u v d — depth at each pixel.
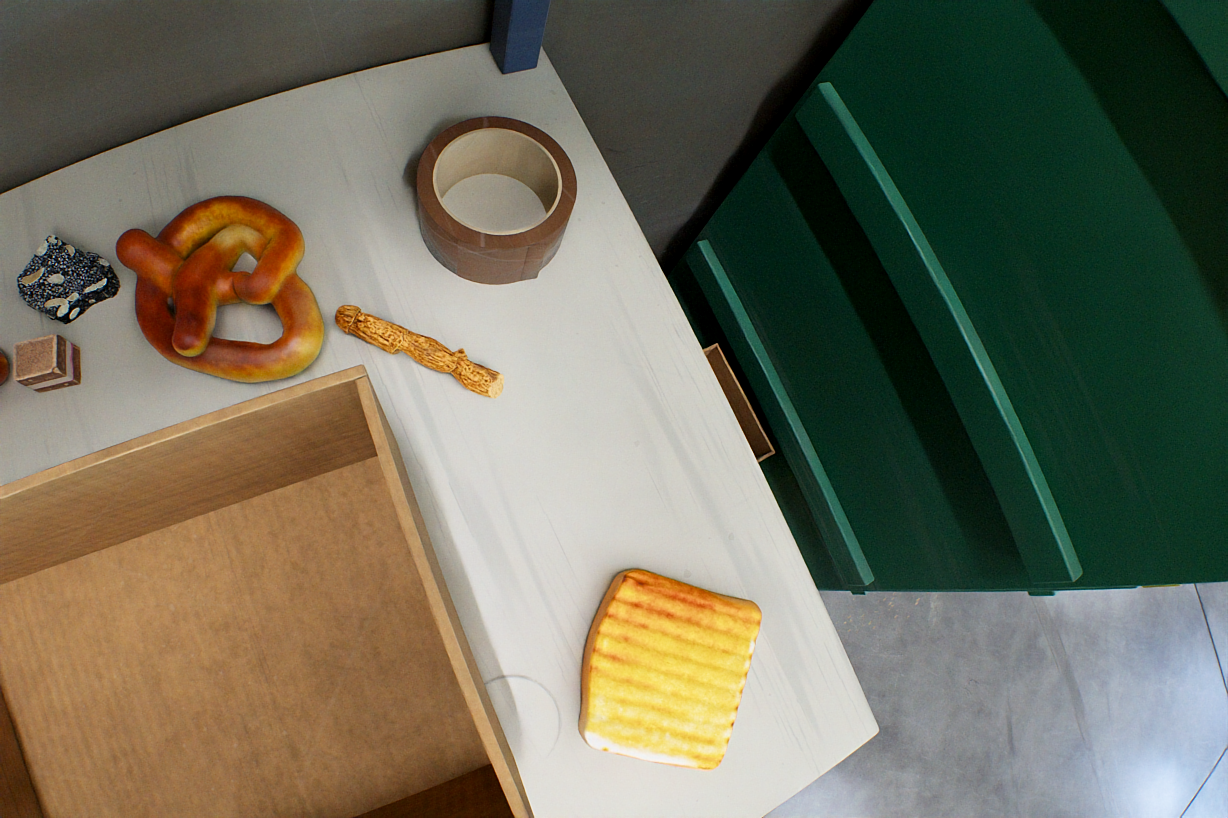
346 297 0.376
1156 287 0.420
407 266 0.390
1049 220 0.487
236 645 0.310
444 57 0.435
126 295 0.340
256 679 0.308
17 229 0.328
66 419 0.315
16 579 0.283
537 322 0.403
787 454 0.998
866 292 0.735
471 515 0.364
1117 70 0.378
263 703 0.306
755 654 0.386
